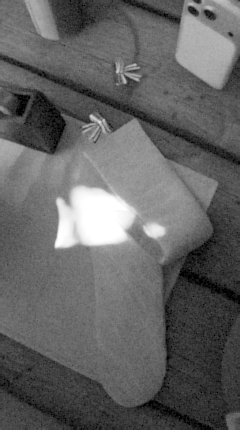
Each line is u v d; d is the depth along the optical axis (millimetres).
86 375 421
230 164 456
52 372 423
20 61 494
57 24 459
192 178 453
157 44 485
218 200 449
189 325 427
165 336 422
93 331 428
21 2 505
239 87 472
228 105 468
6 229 451
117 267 430
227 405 387
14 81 484
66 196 455
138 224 421
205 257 439
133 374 412
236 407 324
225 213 446
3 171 463
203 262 438
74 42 490
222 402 411
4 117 396
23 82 483
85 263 441
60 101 477
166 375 418
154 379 411
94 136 461
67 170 460
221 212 446
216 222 445
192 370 418
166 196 440
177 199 438
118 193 446
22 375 424
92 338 427
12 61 506
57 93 479
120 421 412
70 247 445
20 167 463
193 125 465
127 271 430
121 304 425
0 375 424
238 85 472
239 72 475
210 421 408
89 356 424
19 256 445
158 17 492
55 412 416
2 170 464
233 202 448
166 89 474
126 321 421
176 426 409
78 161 461
